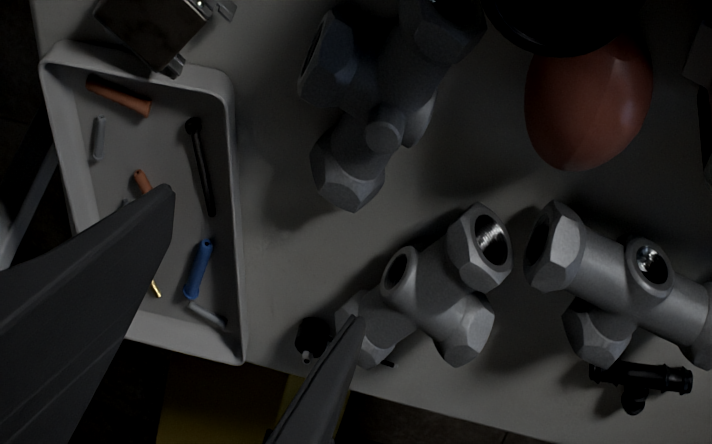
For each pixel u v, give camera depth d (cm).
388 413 208.7
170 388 148.5
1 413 14.4
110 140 55.2
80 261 14.8
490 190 51.9
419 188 53.0
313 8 46.1
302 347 63.3
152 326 66.9
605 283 48.6
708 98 39.1
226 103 48.8
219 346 66.2
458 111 48.6
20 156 77.5
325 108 50.4
